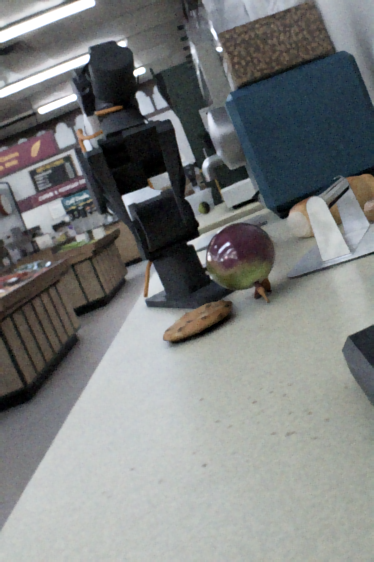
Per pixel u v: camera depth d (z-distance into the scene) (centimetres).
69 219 1026.0
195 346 52.2
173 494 27.0
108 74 64.9
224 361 45.0
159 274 73.5
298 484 24.3
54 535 26.3
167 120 65.0
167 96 511.5
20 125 1179.0
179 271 72.6
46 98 1050.8
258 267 57.9
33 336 408.0
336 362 36.6
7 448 287.7
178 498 26.4
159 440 34.1
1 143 1231.9
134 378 48.9
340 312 46.5
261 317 53.8
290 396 34.0
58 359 449.9
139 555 22.5
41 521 28.2
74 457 35.7
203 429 33.6
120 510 26.9
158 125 64.6
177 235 72.2
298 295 56.6
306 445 27.5
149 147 66.4
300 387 34.8
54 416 316.9
